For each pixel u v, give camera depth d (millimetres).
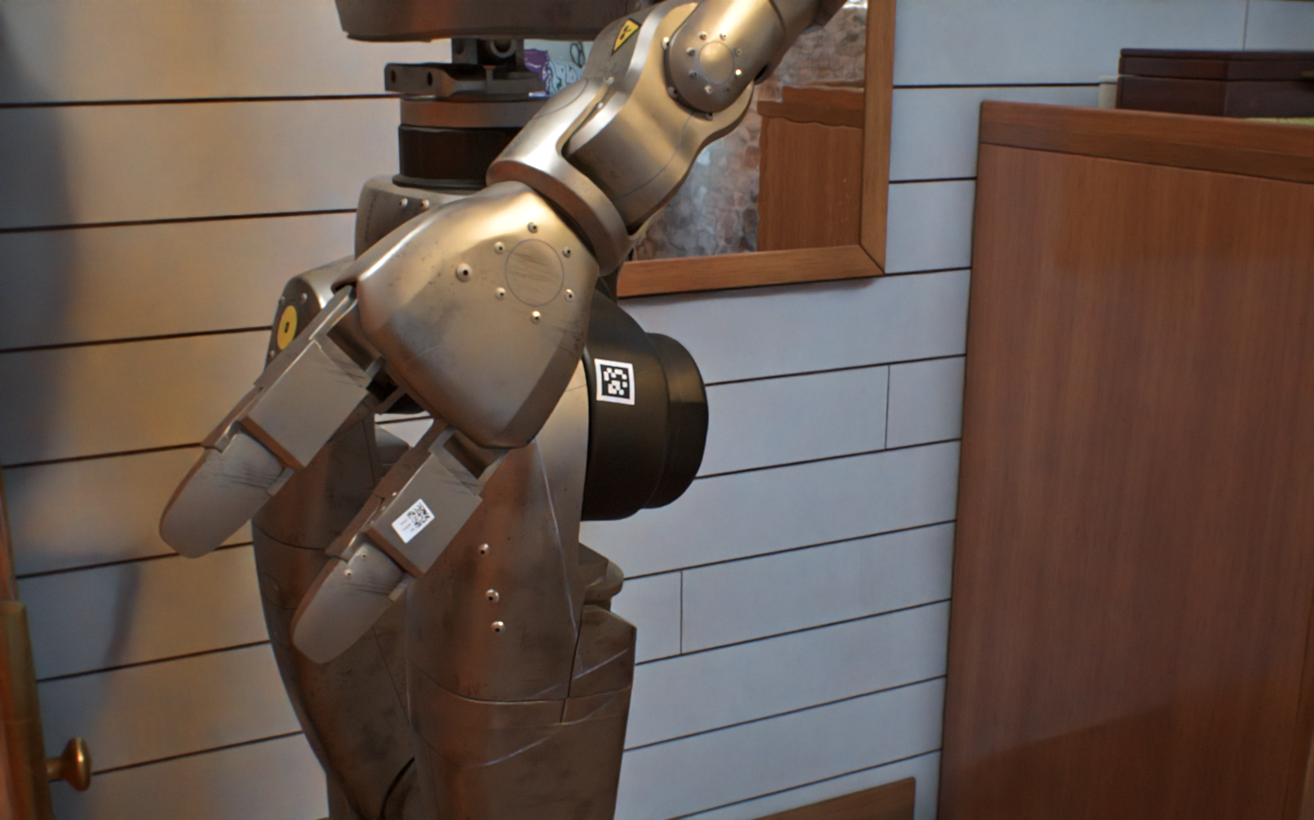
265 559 850
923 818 1541
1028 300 1315
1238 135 1074
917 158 1330
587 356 639
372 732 884
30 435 1043
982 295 1375
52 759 707
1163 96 1227
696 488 1310
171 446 1094
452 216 488
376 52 1087
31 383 1035
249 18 1040
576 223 513
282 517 826
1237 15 1462
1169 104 1222
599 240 517
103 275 1039
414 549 483
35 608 1074
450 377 483
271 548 839
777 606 1384
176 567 1115
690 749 1379
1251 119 1143
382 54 1090
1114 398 1228
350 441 818
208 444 454
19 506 1052
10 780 209
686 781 1387
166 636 1125
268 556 845
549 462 622
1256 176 1064
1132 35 1407
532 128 523
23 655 216
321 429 464
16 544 1057
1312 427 1043
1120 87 1272
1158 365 1176
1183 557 1175
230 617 1144
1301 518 1062
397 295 473
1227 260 1098
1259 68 1174
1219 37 1458
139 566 1102
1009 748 1417
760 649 1387
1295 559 1071
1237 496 1116
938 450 1425
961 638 1470
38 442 1047
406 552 482
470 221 490
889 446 1397
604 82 530
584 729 673
